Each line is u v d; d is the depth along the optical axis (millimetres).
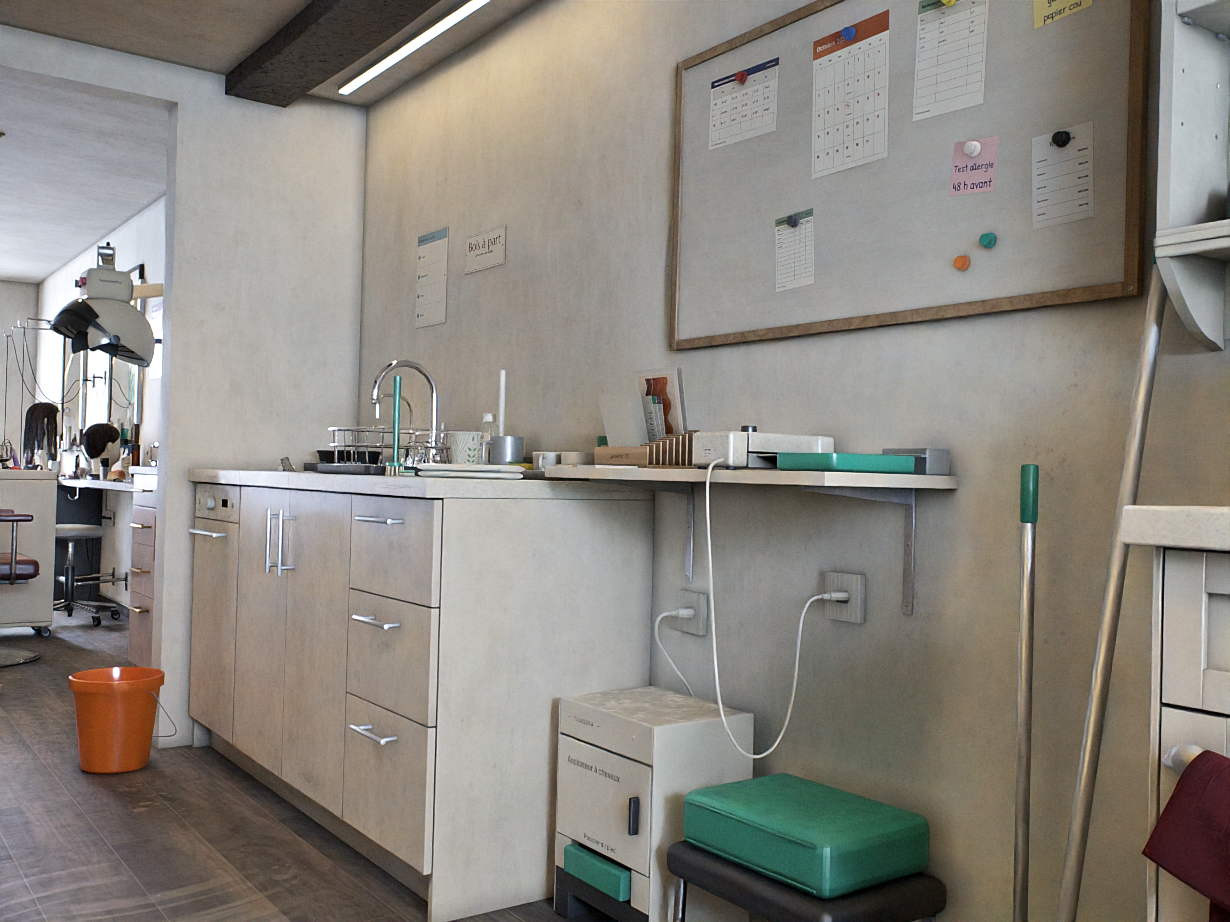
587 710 2287
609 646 2535
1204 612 1050
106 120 4945
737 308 2377
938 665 1948
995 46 1876
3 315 9450
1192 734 1054
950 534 1935
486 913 2353
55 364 8870
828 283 2167
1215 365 1581
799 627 2050
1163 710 1077
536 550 2422
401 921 2300
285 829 2863
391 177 3843
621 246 2743
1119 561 1542
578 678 2487
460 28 3292
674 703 2328
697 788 2167
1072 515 1751
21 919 2266
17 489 5740
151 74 3613
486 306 3281
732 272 2393
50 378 9032
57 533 6266
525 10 3147
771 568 2289
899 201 2031
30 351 9568
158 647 3673
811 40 2223
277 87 3663
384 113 3905
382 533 2482
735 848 1905
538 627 2426
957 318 1936
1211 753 1010
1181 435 1617
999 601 1853
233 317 3767
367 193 4005
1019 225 1829
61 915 2290
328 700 2705
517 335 3133
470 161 3385
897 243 2032
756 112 2345
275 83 3625
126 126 5024
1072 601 1747
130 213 6775
